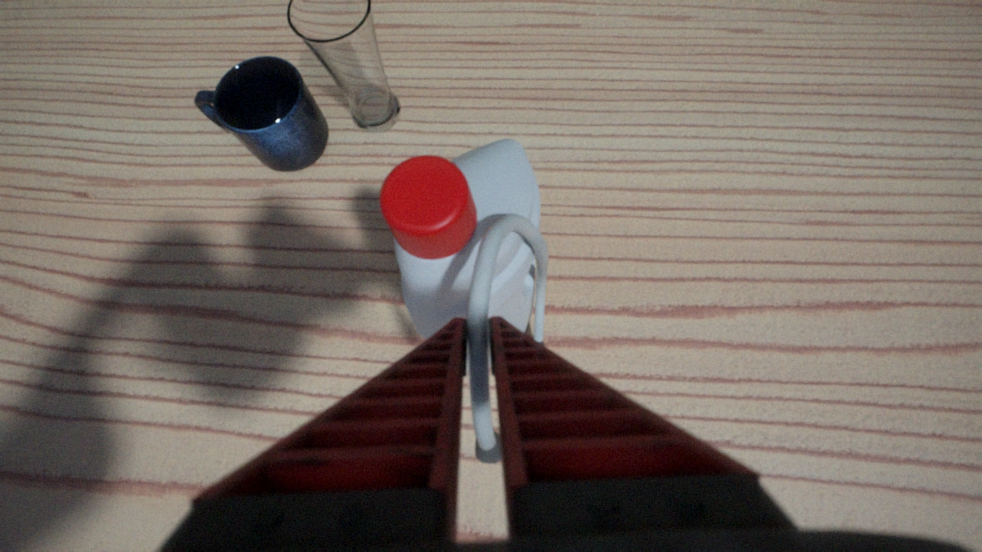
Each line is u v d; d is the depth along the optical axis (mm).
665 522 73
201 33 611
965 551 61
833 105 520
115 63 606
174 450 462
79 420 477
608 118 534
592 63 557
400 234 206
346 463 94
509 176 269
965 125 502
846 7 555
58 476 462
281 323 491
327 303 494
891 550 59
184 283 512
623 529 71
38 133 583
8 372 496
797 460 422
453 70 568
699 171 508
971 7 543
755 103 527
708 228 489
